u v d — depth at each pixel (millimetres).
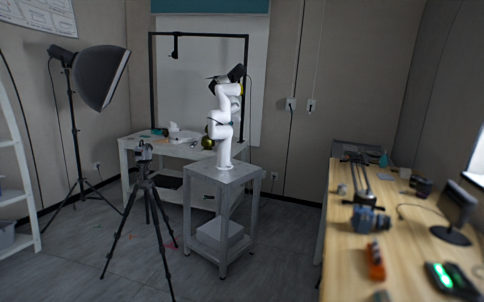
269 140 2992
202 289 1813
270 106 2887
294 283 1924
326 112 2736
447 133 1488
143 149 1592
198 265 2033
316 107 2752
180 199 2554
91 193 2975
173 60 2988
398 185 1496
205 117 3055
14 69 2156
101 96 2079
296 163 2972
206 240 2022
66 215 2523
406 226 1082
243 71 2221
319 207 3018
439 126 1608
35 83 2278
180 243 2268
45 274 1860
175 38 2576
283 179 3068
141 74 3243
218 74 2878
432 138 1688
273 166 3061
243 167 1970
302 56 2661
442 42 1774
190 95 3038
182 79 3016
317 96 2720
